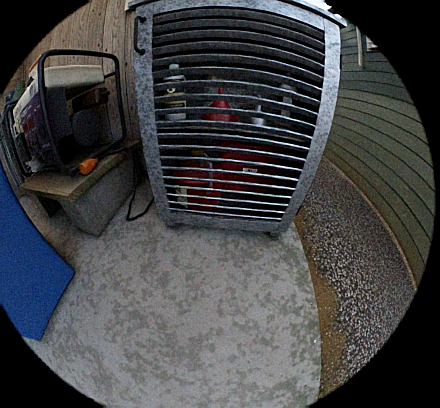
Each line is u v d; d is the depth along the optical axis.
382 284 0.284
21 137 0.308
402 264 0.283
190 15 0.153
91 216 0.535
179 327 0.337
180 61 0.246
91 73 0.387
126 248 0.560
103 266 0.475
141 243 0.588
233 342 0.298
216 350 0.279
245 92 0.606
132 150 0.759
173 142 0.629
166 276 0.480
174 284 0.457
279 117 0.298
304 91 0.354
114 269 0.474
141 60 0.234
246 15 0.139
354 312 0.262
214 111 0.322
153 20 0.155
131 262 0.510
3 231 0.116
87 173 0.468
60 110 0.305
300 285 0.427
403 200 0.419
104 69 0.536
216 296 0.427
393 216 0.531
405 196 0.396
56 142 0.330
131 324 0.321
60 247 0.497
